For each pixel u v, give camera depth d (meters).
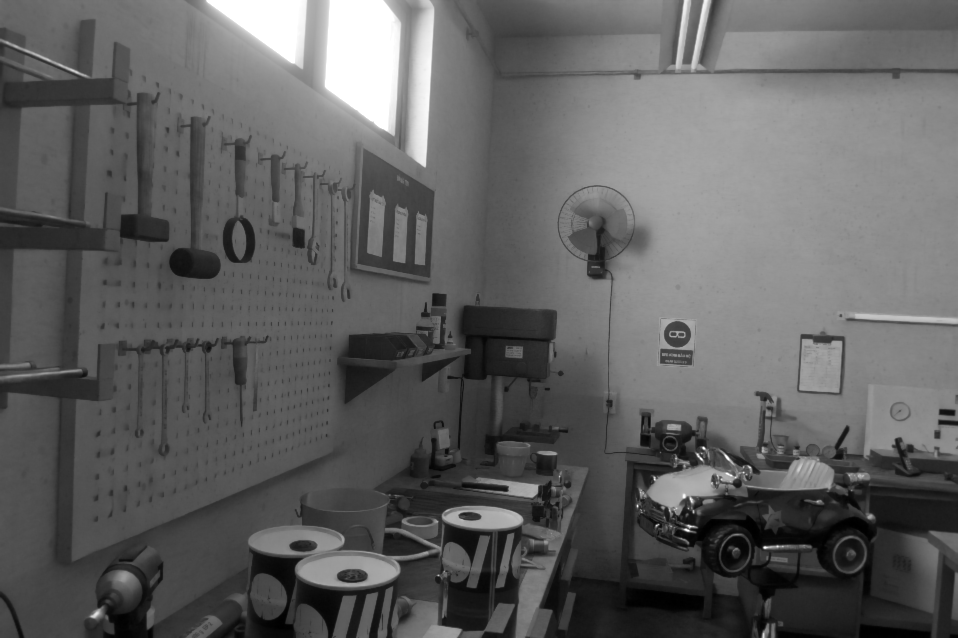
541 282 4.397
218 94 1.585
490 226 4.464
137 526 1.396
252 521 1.893
